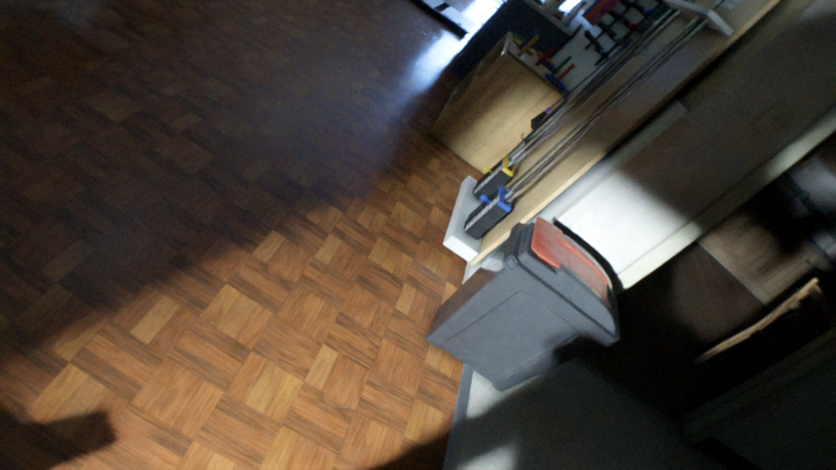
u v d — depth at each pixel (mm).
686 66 1557
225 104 1938
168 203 1432
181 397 1068
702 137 1478
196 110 1804
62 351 965
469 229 2043
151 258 1272
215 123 1819
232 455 1043
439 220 2278
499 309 1551
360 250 1812
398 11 4559
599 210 1683
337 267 1681
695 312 3606
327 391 1319
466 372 1684
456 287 1998
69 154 1317
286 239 1630
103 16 1852
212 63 2089
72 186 1256
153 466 923
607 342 1470
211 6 2466
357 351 1479
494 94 2679
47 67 1475
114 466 874
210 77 2006
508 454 1526
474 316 1571
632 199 1638
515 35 3166
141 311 1152
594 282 1512
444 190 2507
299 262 1593
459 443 1445
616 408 2066
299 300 1485
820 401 1964
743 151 1471
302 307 1474
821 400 1959
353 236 1843
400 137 2636
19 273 1010
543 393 1848
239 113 1952
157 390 1044
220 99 1941
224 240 1470
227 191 1617
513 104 2690
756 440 2163
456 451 1417
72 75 1526
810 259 5079
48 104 1381
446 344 1685
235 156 1760
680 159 1531
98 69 1625
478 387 1670
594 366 2196
